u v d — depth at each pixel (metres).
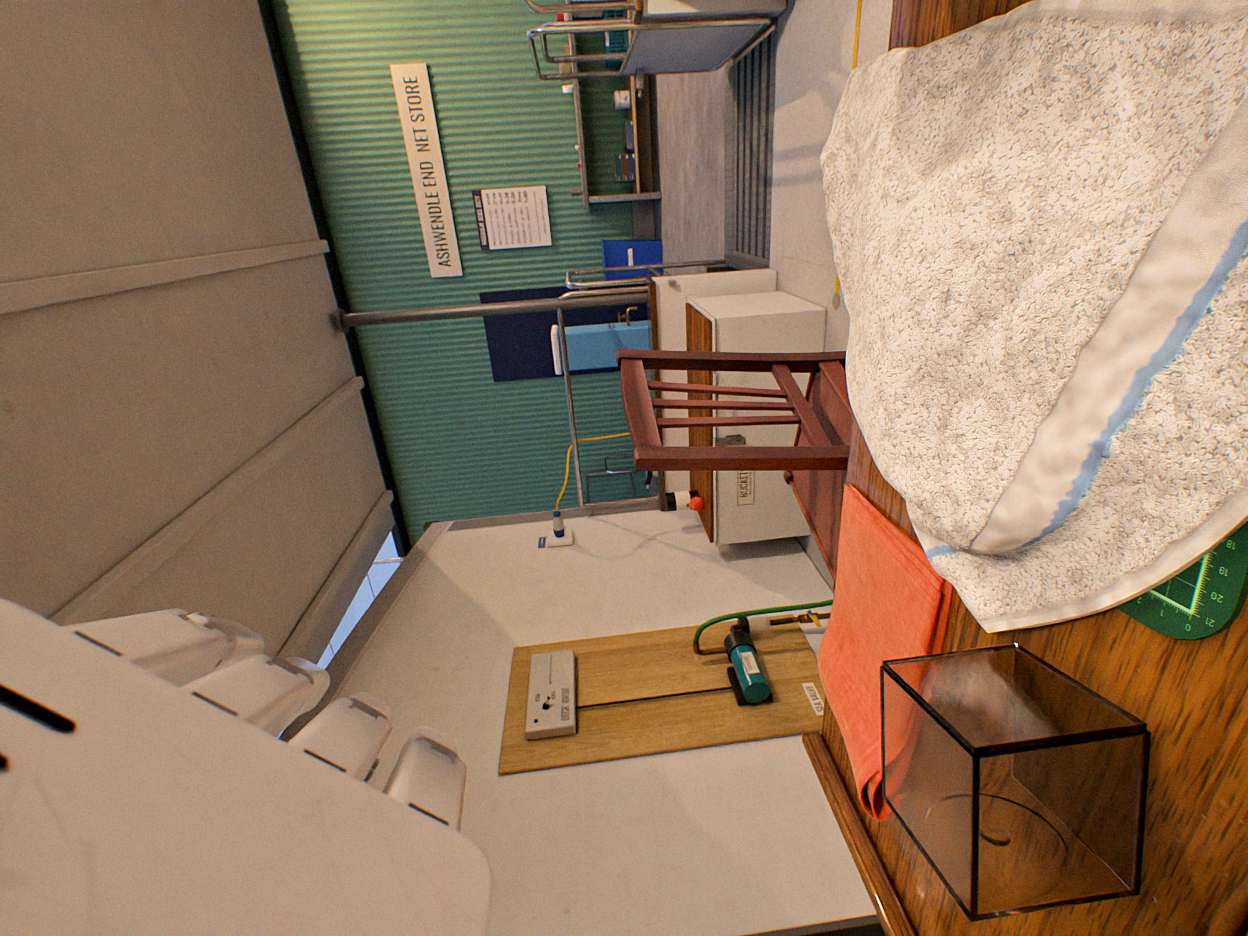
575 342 4.098
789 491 2.597
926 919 0.443
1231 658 0.205
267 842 0.066
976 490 0.266
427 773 0.120
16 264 1.211
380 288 6.728
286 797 0.073
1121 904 0.263
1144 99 0.205
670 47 2.758
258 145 2.218
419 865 0.076
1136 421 0.212
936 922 0.428
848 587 0.511
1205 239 0.185
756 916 1.399
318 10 5.649
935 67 0.295
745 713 1.927
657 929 1.387
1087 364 0.223
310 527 2.328
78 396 1.327
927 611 0.385
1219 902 0.218
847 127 0.375
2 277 1.179
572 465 7.875
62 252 1.323
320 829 0.072
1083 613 0.257
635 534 3.040
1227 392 0.186
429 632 2.426
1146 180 0.200
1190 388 0.196
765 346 2.316
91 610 1.259
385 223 6.465
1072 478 0.236
